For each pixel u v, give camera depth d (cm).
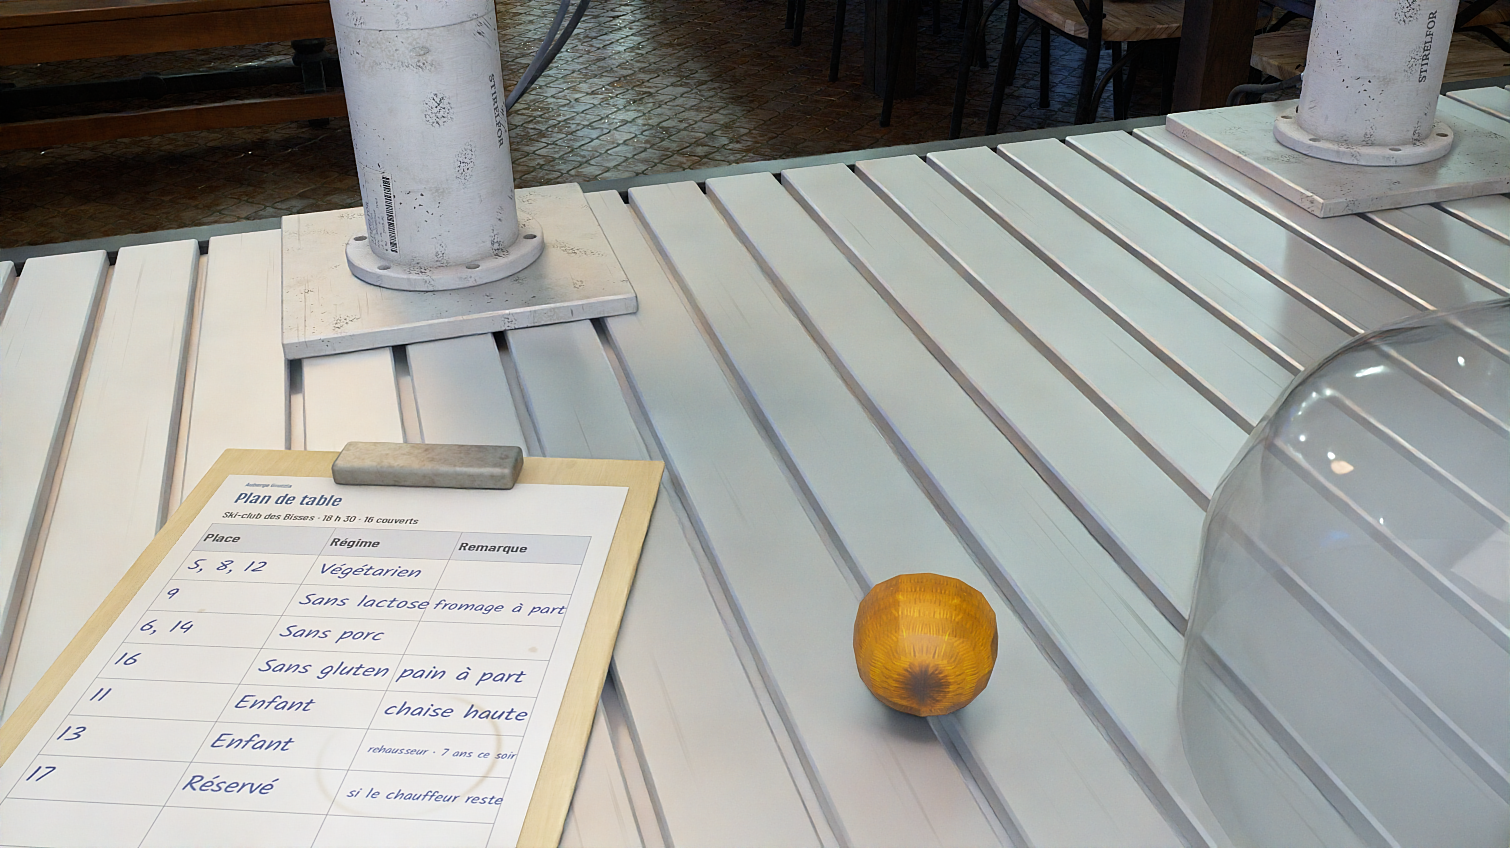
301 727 55.3
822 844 50.4
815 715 56.0
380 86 84.2
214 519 68.3
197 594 63.0
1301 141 106.7
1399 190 100.0
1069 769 53.2
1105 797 51.9
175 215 328.4
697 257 95.9
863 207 103.1
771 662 58.9
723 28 463.6
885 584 54.8
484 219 89.5
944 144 115.7
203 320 88.9
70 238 317.5
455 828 50.6
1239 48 241.0
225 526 67.7
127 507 70.3
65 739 55.0
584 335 85.9
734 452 73.6
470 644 59.6
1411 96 103.4
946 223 100.1
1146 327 85.2
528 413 80.2
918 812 51.4
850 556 65.8
